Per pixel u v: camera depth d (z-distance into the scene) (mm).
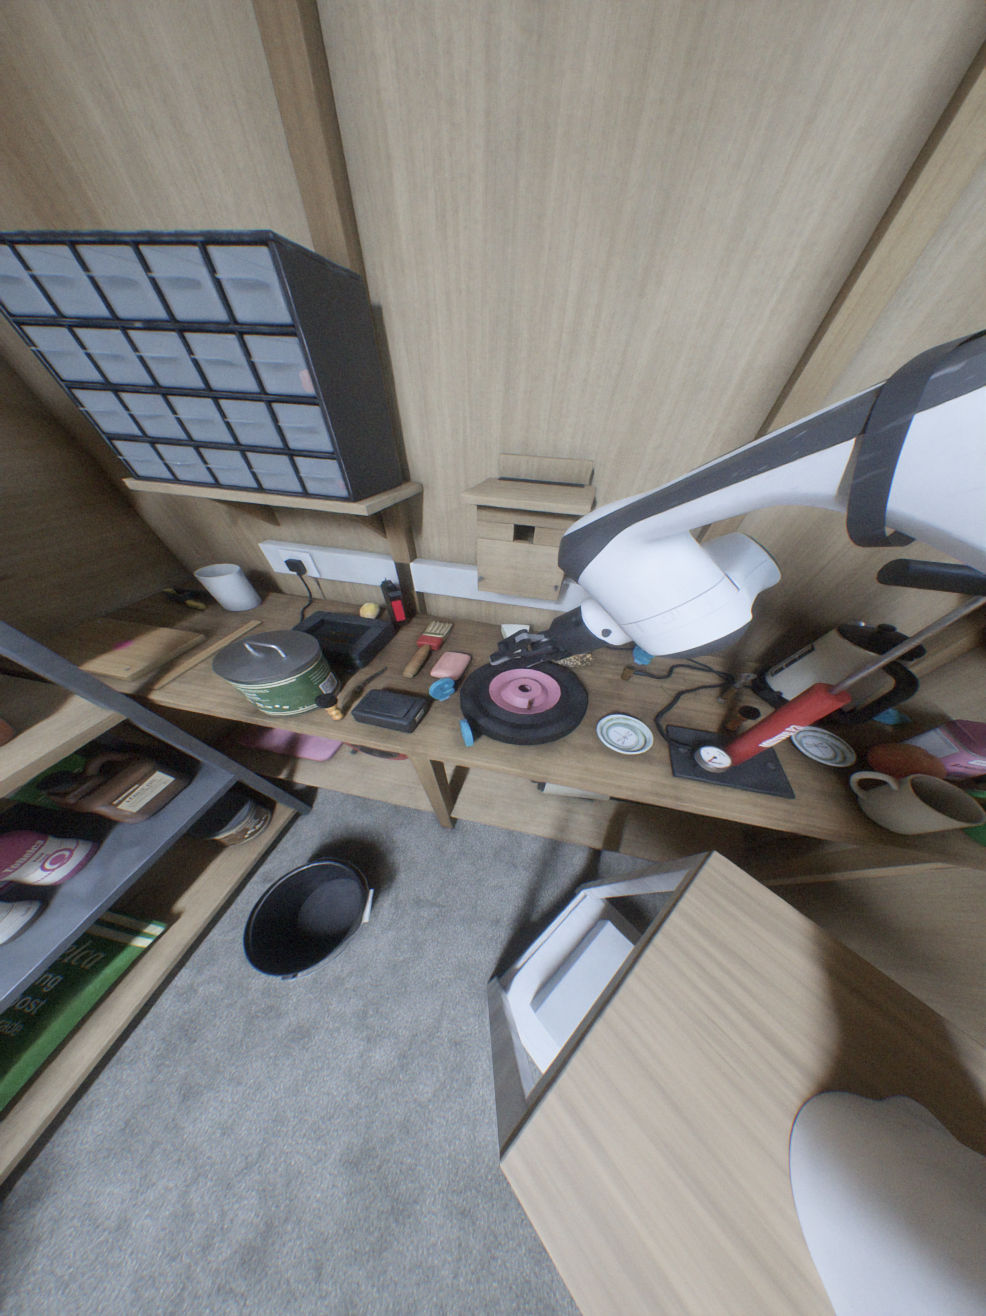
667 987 347
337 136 365
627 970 362
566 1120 280
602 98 324
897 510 115
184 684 660
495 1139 705
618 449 550
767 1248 241
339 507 523
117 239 336
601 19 296
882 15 274
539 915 1015
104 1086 734
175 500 823
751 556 285
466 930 978
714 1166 266
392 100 347
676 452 538
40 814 759
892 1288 204
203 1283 579
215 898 927
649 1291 227
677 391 480
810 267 375
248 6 323
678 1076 301
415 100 344
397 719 566
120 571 878
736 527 576
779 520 586
